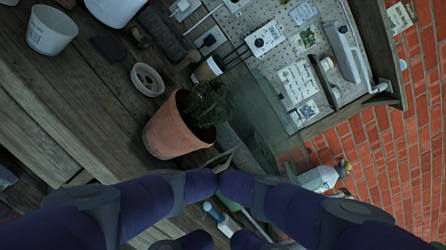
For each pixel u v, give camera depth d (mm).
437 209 958
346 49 481
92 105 174
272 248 82
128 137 199
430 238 1129
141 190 56
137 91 260
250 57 617
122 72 248
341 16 516
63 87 151
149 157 213
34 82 128
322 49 574
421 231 1090
